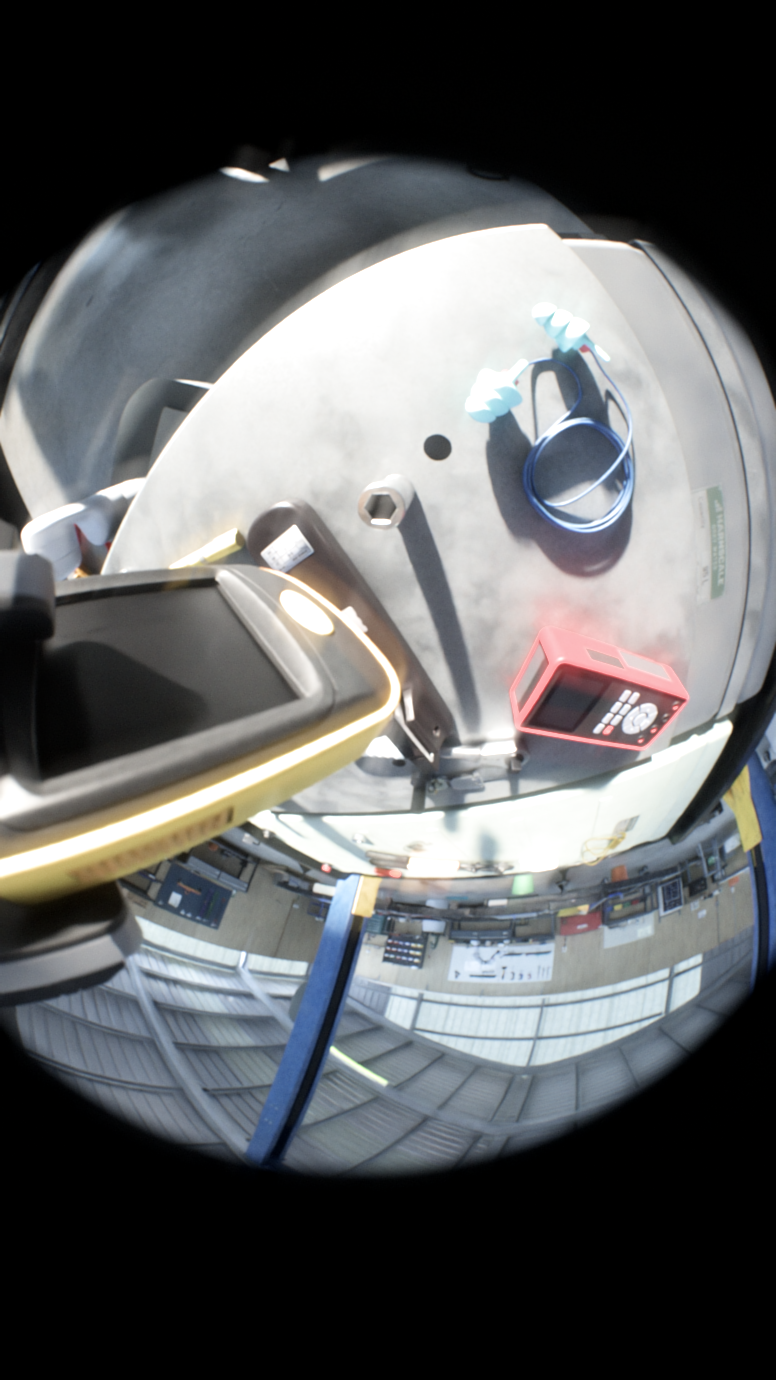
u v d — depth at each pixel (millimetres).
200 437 176
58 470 700
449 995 3323
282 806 637
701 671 186
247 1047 1524
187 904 3921
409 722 257
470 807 479
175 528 238
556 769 335
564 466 139
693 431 68
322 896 3270
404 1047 2541
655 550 144
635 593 172
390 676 65
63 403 465
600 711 206
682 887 2193
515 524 177
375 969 4899
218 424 168
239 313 351
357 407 150
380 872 883
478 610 229
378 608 236
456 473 167
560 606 205
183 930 3541
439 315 91
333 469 183
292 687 51
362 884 1876
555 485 150
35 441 566
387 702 59
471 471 163
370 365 127
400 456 168
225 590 63
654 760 303
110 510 317
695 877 2094
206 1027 1639
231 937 4228
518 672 256
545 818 447
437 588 226
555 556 182
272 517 197
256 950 4467
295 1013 1079
